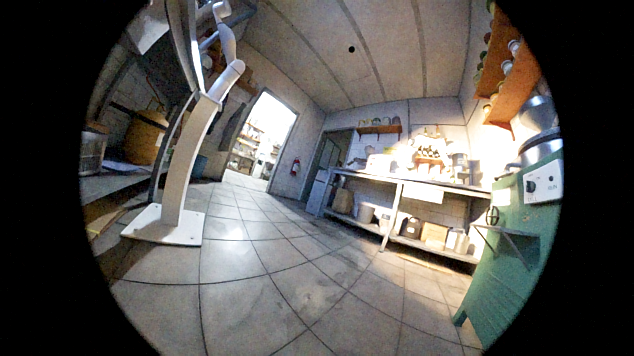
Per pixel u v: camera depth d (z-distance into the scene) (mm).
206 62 577
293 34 1194
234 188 1617
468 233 691
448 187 738
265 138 4970
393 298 357
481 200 607
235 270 331
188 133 346
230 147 1663
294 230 1029
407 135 1662
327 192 1967
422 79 1251
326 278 487
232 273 309
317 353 115
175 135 665
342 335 180
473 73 527
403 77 1407
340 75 1883
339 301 339
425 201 904
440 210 1062
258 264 433
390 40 937
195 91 428
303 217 1574
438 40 598
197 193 792
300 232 1029
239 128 1722
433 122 1380
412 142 1223
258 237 674
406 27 674
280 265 491
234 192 1419
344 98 2497
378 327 205
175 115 366
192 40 147
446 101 1242
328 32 1096
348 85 2075
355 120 2545
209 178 1447
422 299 315
